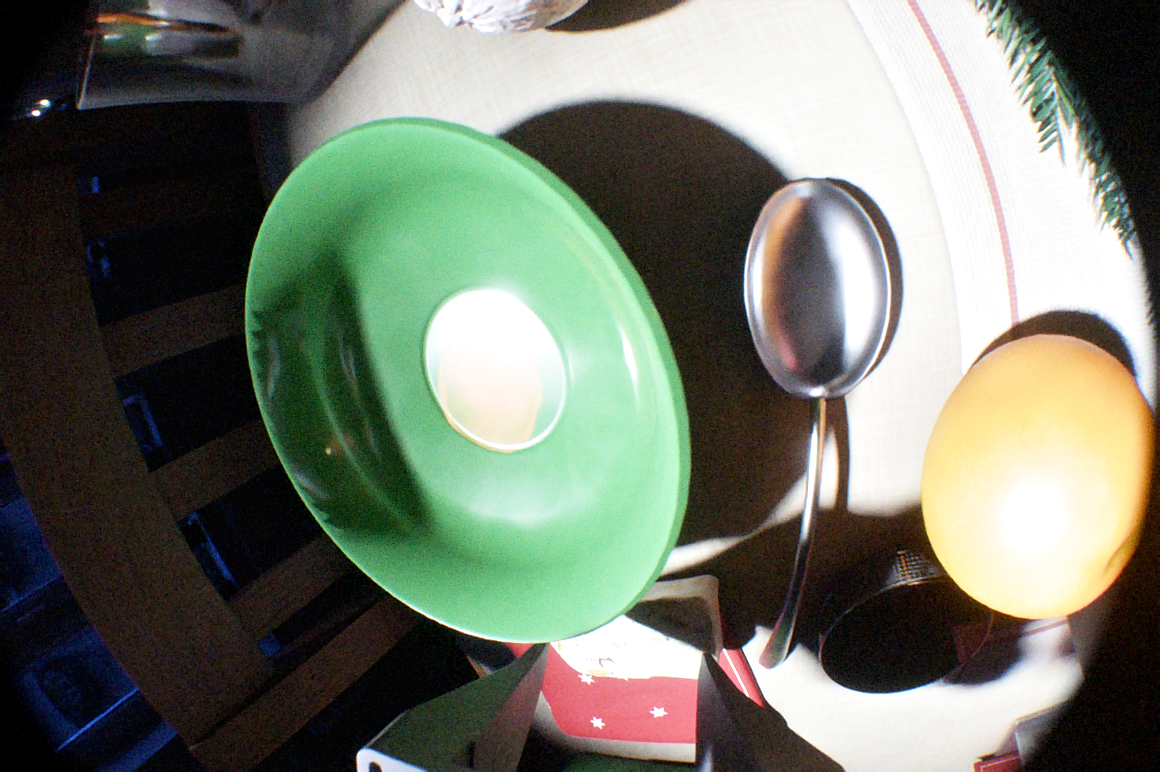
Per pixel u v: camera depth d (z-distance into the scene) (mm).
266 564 1199
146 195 170
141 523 152
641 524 100
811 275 100
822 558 125
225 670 158
